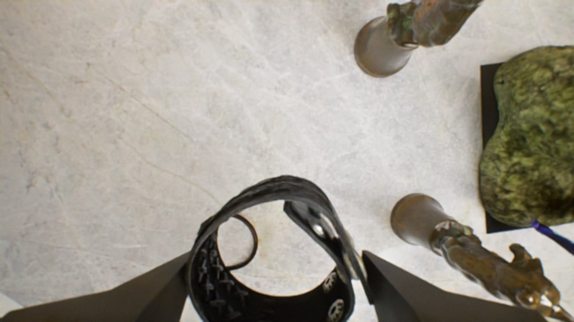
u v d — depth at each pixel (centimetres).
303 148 31.4
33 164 30.4
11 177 30.5
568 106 21.2
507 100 27.5
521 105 25.1
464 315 8.1
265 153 31.3
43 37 28.8
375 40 26.2
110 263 32.3
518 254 21.0
